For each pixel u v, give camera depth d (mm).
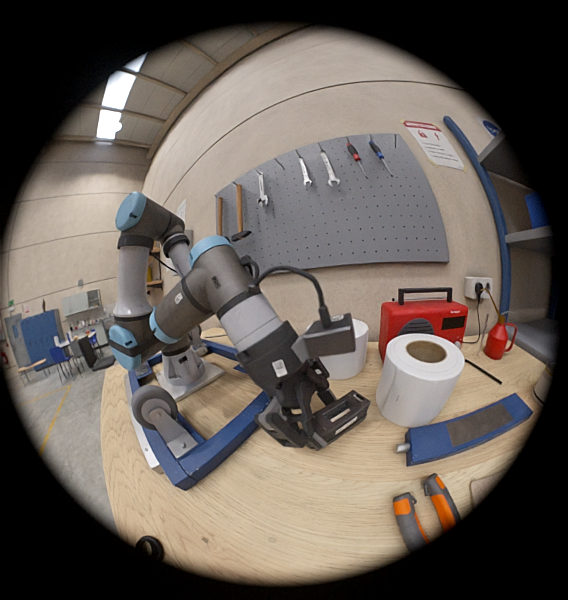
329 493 54
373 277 397
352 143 261
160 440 99
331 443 134
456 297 230
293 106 267
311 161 368
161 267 1335
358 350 269
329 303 492
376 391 212
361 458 92
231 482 77
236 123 459
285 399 124
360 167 294
